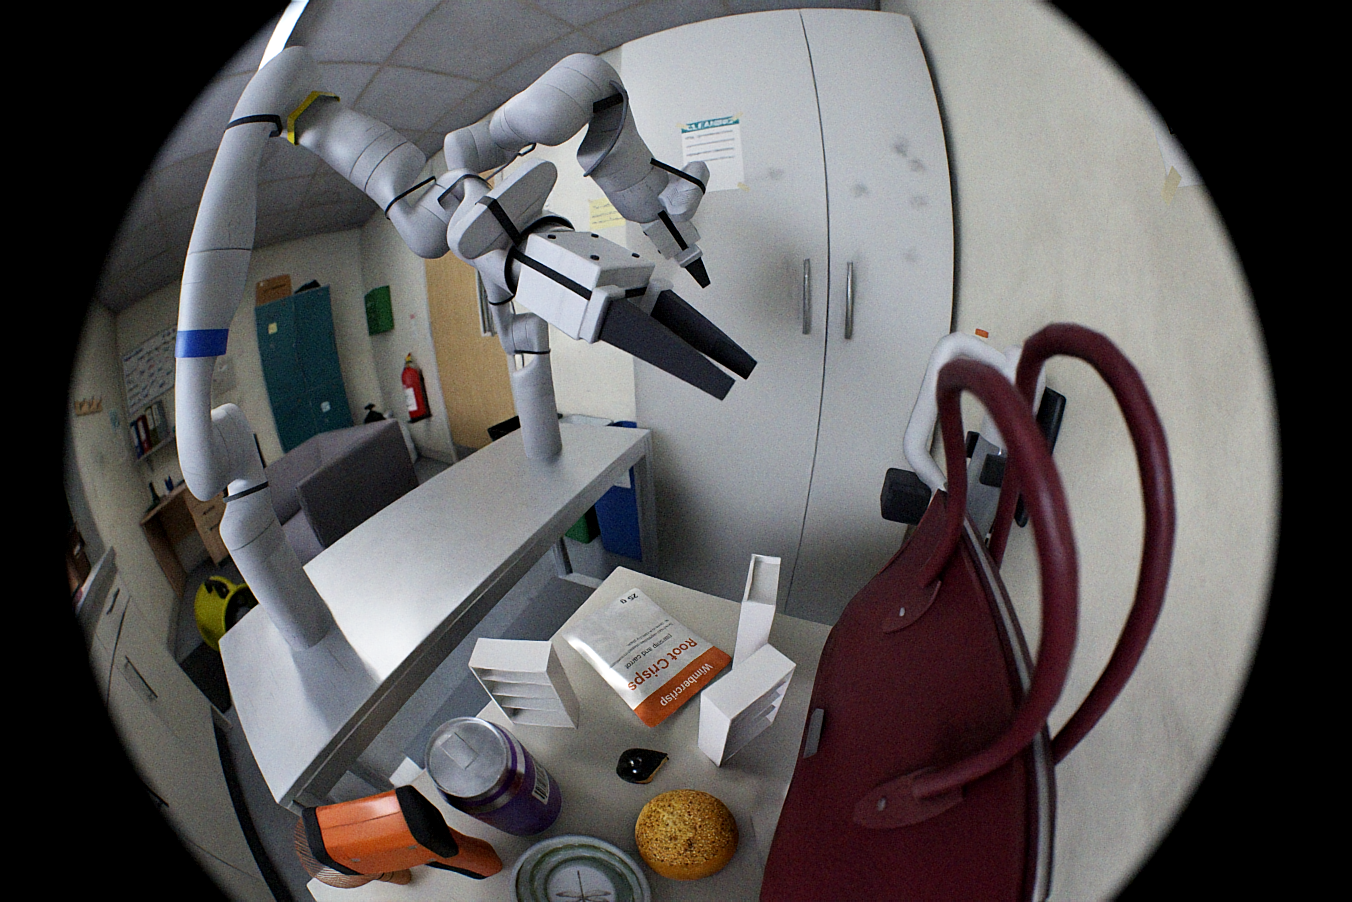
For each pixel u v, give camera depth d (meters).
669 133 0.628
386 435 1.293
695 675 0.307
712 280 0.782
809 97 0.454
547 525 0.579
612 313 0.200
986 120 0.203
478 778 0.133
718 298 0.797
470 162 0.338
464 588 0.428
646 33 0.704
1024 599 0.251
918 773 0.087
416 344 2.282
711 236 0.731
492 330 1.766
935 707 0.109
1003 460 0.277
